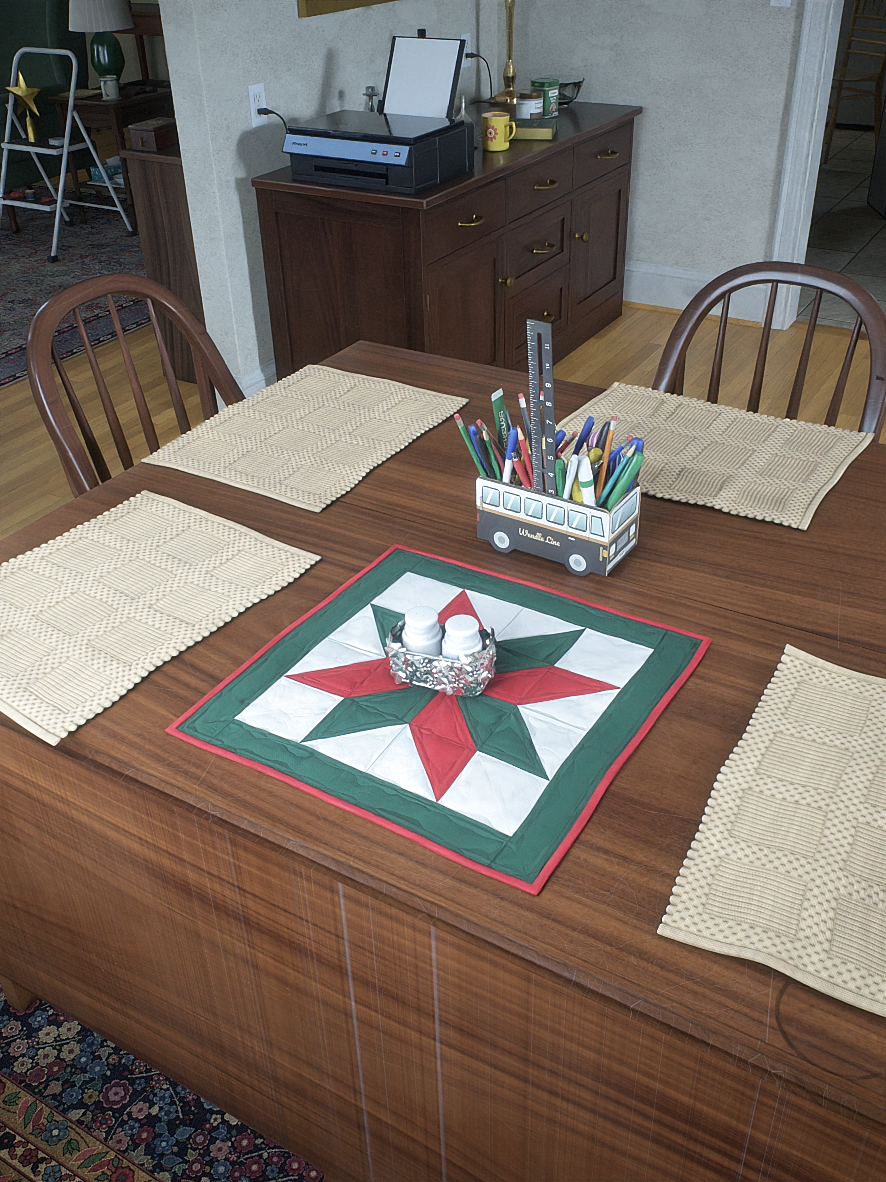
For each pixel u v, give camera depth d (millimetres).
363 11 3600
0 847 1456
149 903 1308
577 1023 982
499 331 3606
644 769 1152
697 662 1297
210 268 3403
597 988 965
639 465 1400
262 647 1350
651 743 1186
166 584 1468
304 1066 1302
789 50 3824
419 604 1415
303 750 1185
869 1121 858
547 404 1355
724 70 3963
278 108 3377
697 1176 999
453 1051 1113
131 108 5438
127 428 3674
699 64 3996
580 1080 1022
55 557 1533
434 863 1051
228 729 1218
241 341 3512
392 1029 1155
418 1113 1213
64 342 4354
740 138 4045
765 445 1766
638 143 4246
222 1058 1411
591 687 1265
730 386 3845
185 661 1330
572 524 1435
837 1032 889
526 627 1366
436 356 2140
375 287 3233
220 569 1499
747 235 4199
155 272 3816
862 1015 902
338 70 3570
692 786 1129
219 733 1212
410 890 1037
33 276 5086
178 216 3640
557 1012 990
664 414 1873
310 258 3305
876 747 1163
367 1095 1254
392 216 3077
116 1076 1686
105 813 1256
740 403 3723
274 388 2009
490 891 1020
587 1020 972
